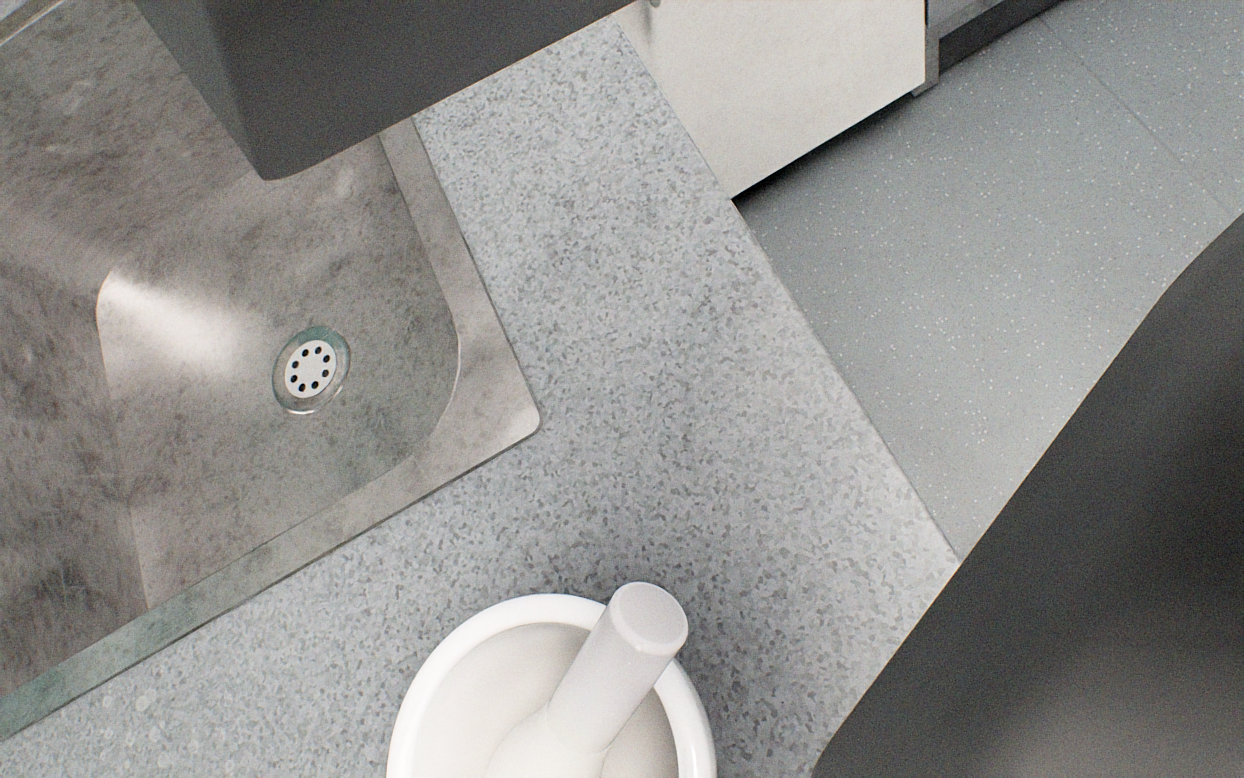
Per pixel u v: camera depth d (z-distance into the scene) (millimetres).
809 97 1162
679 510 307
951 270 1249
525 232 368
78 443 612
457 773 271
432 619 323
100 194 659
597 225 357
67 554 555
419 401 578
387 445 575
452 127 401
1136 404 51
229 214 690
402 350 597
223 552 587
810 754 268
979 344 1202
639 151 363
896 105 1364
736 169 1229
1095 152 1239
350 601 337
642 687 221
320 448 593
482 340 355
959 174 1293
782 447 302
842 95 1189
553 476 327
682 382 322
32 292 652
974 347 1203
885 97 1235
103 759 349
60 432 603
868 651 272
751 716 277
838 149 1372
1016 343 1187
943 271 1253
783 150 1238
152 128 633
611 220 356
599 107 377
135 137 633
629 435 322
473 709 277
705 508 304
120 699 356
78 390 639
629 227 352
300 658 336
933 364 1214
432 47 52
